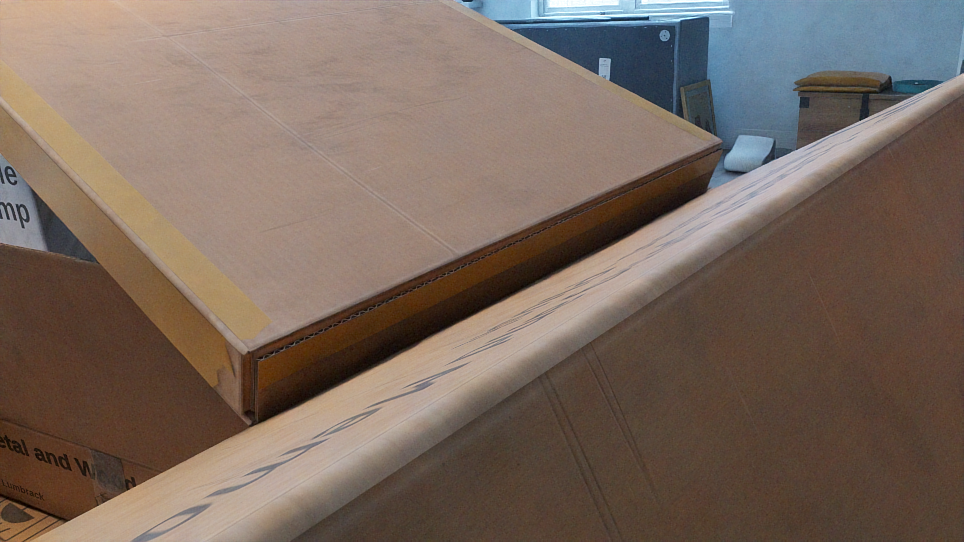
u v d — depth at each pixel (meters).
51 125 0.635
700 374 0.239
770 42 4.802
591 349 0.210
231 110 0.712
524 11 5.775
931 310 0.369
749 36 4.866
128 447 0.855
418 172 0.687
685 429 0.226
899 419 0.316
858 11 4.463
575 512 0.190
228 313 0.498
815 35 4.637
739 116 5.055
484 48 0.957
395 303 0.556
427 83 0.840
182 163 0.629
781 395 0.265
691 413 0.230
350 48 0.875
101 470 0.896
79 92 0.684
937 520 0.312
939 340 0.365
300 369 0.516
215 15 0.877
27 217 0.923
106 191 0.578
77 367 0.835
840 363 0.298
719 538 0.223
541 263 0.692
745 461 0.241
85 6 0.837
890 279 0.350
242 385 0.497
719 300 0.257
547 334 0.210
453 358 0.286
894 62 4.432
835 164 0.355
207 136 0.669
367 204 0.633
